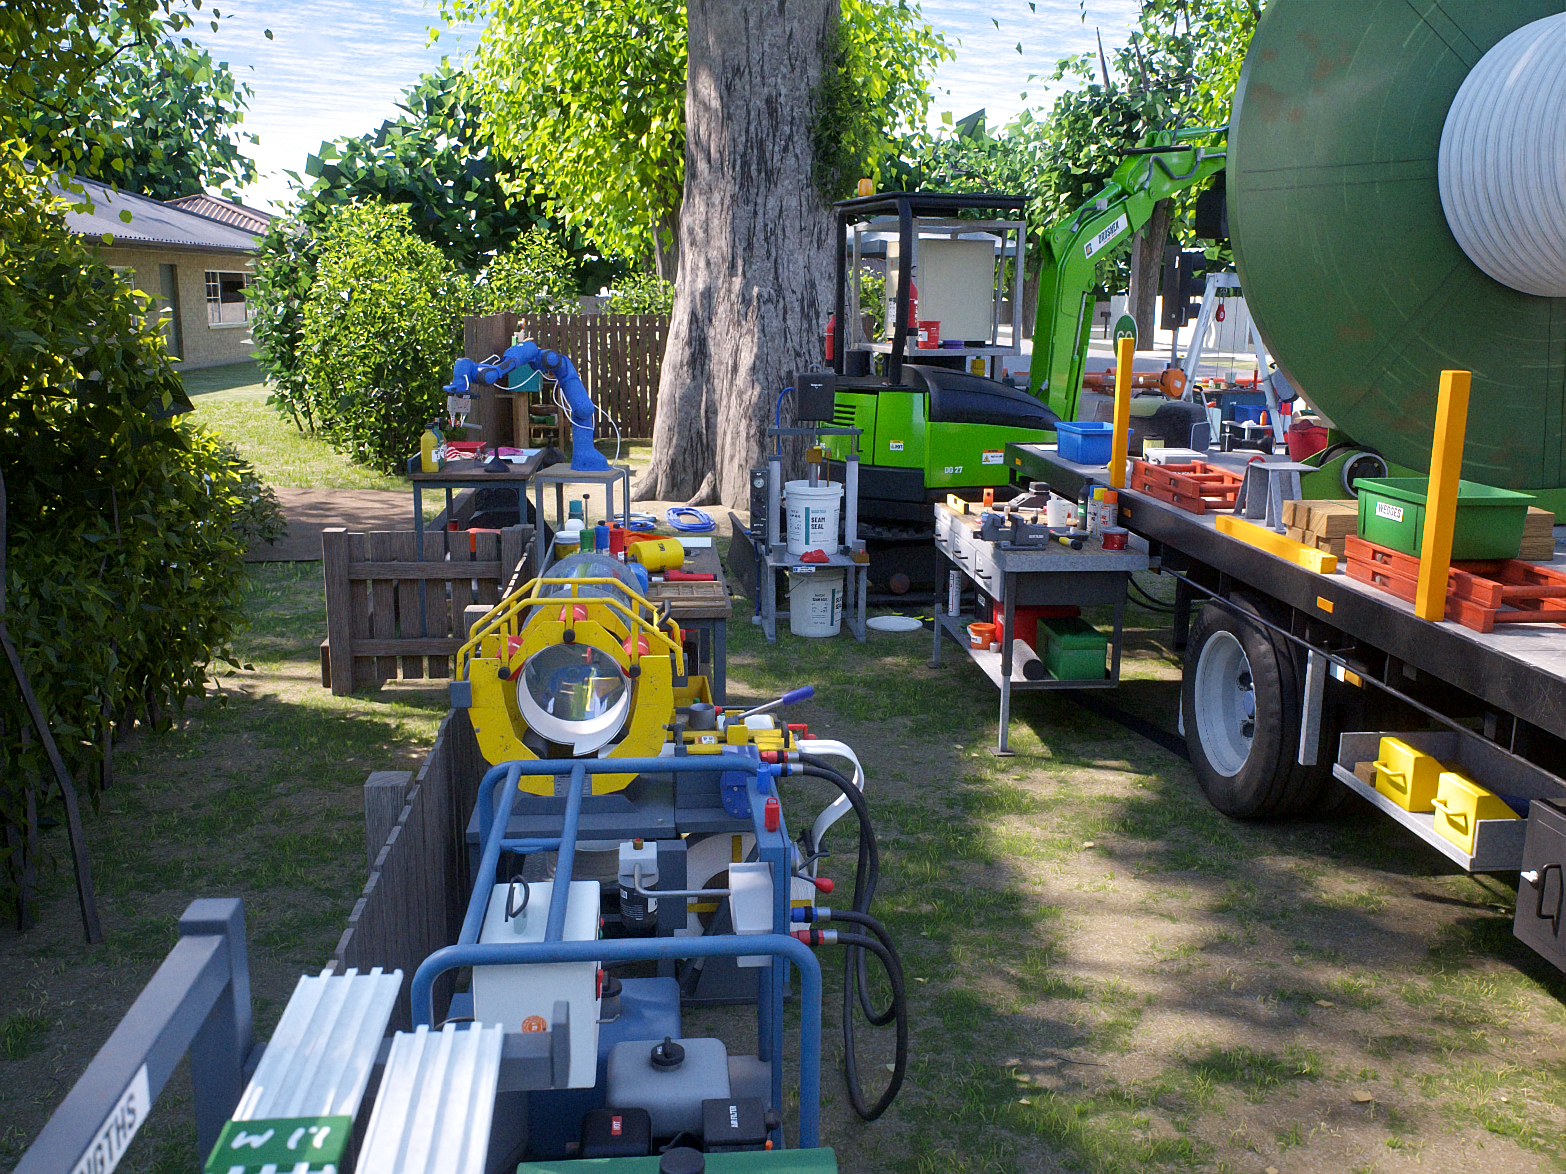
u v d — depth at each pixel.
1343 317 4.732
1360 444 4.828
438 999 3.208
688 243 11.733
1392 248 4.698
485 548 6.126
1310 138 4.593
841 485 7.195
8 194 4.830
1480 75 4.518
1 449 4.947
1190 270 12.256
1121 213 9.146
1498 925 3.970
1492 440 4.879
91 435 4.940
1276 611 4.577
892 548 7.925
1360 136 4.607
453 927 3.470
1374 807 4.644
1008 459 7.372
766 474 7.013
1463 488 3.904
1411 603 3.662
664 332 16.261
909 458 7.809
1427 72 4.584
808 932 2.648
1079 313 9.099
